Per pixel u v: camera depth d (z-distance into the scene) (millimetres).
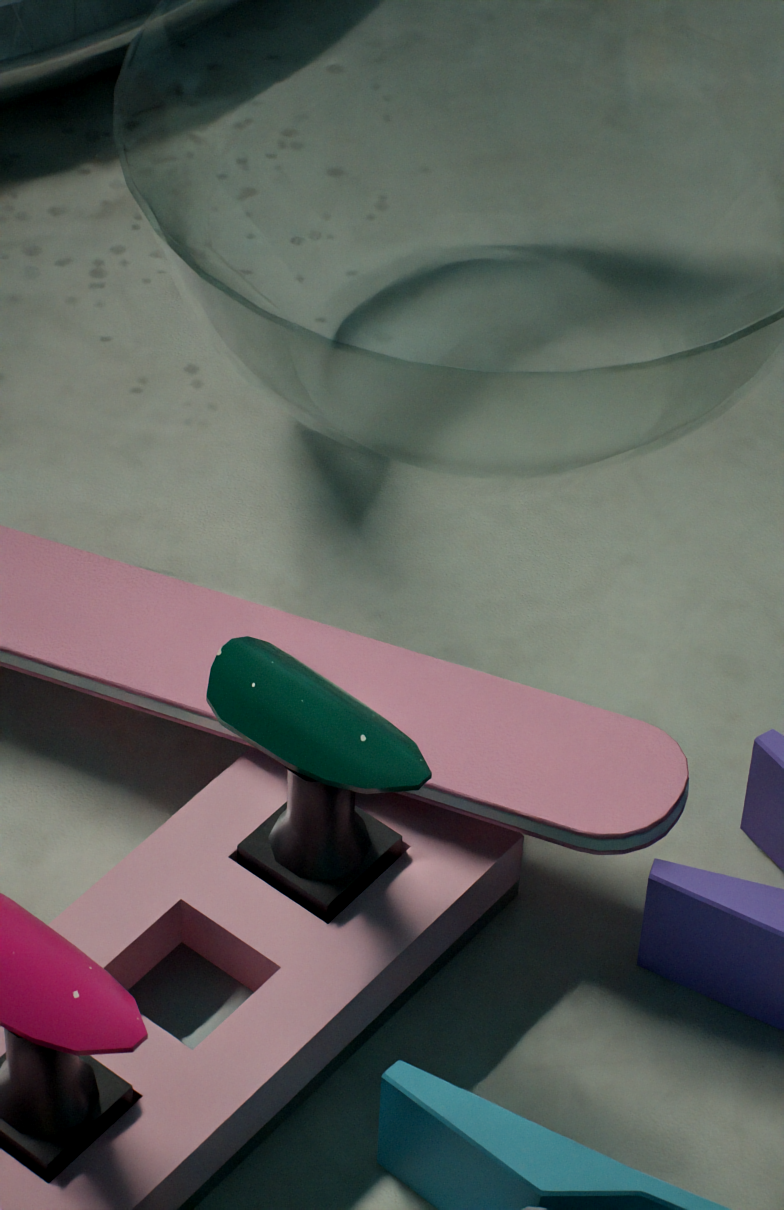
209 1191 397
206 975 415
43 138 528
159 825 435
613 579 468
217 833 420
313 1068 404
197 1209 396
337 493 477
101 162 525
